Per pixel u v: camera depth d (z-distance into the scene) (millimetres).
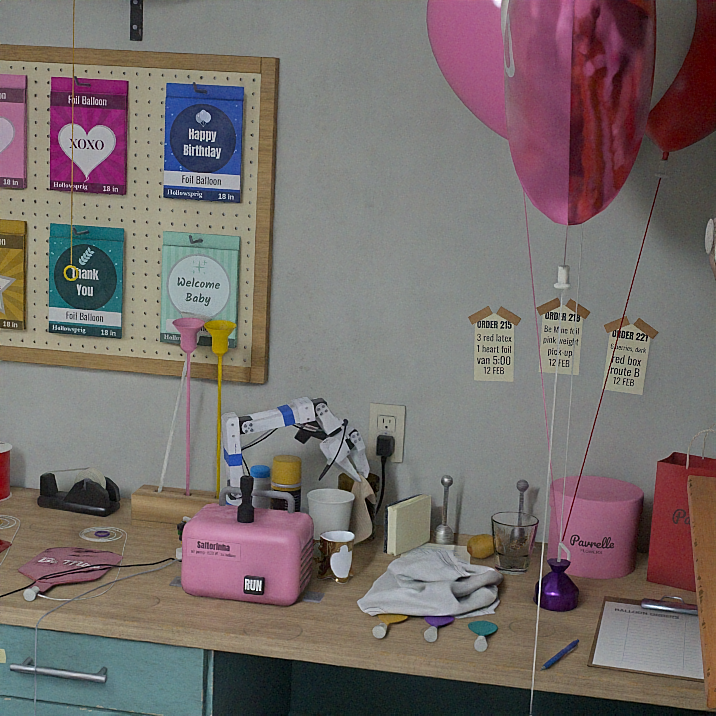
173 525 2765
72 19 2817
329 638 2285
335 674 2927
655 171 2660
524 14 1569
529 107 1649
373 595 2410
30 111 2840
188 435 2739
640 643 2315
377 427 2841
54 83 2798
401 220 2765
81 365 2910
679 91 2266
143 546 2667
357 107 2743
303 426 2648
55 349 2919
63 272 2858
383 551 2697
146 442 2945
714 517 1848
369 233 2781
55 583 2437
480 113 2384
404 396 2826
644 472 2763
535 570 2642
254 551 2382
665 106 2291
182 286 2817
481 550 2667
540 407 2779
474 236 2744
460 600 2434
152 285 2856
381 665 2246
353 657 2253
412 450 2842
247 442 2904
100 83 2780
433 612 2378
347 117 2749
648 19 1596
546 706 2854
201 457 2928
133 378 2925
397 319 2801
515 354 2770
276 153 2788
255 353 2837
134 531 2748
